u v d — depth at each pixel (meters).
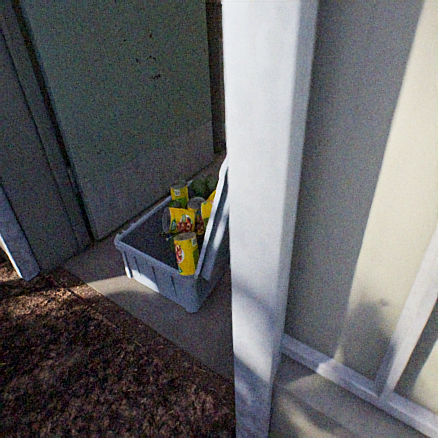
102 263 1.187
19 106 0.926
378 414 0.448
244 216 0.339
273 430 0.564
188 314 0.984
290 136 0.269
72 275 1.140
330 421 0.448
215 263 0.804
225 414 0.735
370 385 0.458
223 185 0.641
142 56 1.254
